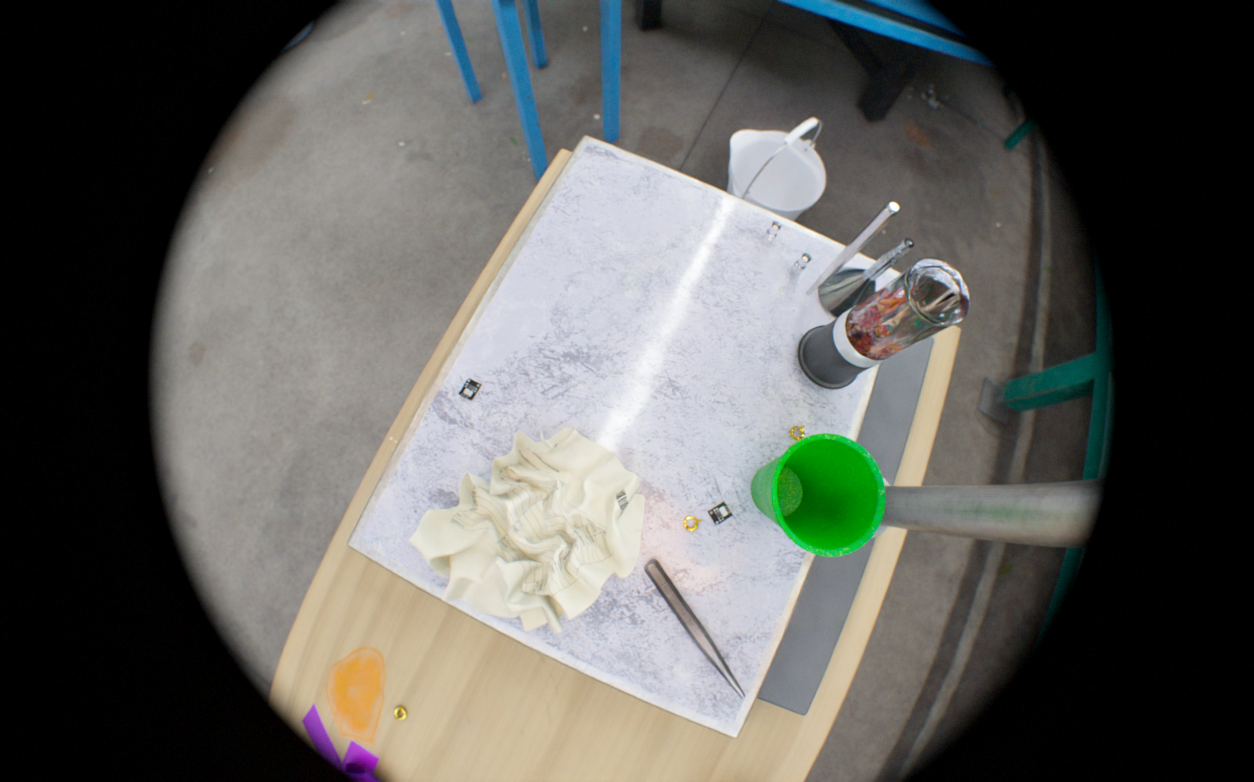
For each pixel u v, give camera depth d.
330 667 0.408
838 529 0.305
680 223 0.443
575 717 0.410
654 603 0.360
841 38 1.469
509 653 0.422
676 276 0.429
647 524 0.374
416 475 0.376
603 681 0.345
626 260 0.431
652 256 0.433
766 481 0.314
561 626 0.329
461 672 0.415
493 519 0.369
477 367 0.401
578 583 0.338
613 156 0.459
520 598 0.336
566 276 0.424
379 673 0.410
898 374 0.455
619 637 0.352
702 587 0.364
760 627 0.358
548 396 0.397
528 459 0.379
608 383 0.402
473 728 0.402
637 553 0.361
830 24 1.485
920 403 0.498
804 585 0.403
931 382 0.505
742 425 0.397
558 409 0.394
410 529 0.366
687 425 0.395
